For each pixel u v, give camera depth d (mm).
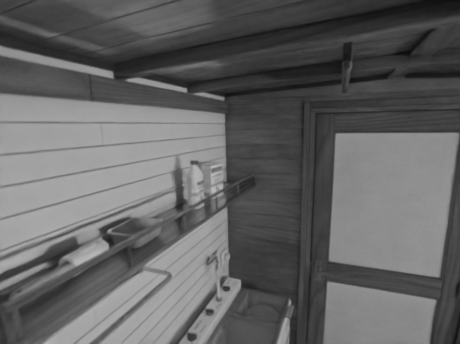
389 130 1301
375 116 1312
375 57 911
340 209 1466
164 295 1118
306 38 592
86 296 533
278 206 1582
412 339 1447
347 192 1436
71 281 587
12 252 577
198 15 513
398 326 1462
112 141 822
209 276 1517
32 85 575
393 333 1479
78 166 718
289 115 1463
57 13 465
